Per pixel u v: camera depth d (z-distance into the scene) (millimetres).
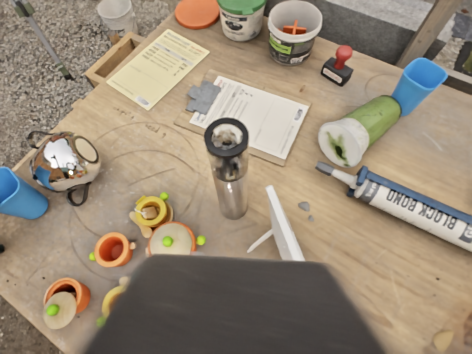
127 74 684
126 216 539
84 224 536
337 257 492
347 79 631
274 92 640
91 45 1833
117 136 614
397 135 586
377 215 519
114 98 658
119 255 500
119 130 620
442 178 544
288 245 302
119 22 1694
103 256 478
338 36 941
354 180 509
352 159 516
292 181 554
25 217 519
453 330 440
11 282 498
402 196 478
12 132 1574
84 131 623
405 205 475
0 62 1804
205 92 639
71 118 639
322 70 647
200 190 554
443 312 451
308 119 611
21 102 1663
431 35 627
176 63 692
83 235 527
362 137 498
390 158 565
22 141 1549
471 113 600
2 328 1168
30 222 542
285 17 668
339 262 489
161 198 515
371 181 491
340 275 480
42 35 1536
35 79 1732
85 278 495
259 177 560
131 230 527
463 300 457
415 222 480
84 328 463
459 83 775
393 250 493
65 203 555
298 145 586
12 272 505
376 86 640
